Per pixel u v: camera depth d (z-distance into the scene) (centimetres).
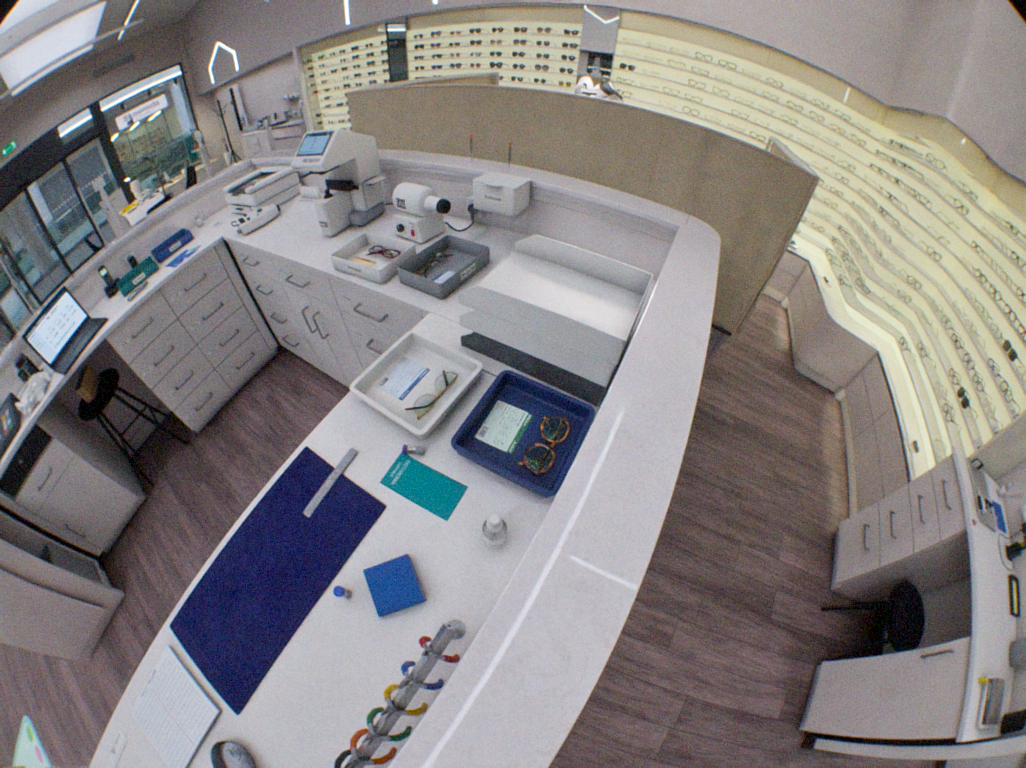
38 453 60.5
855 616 109.0
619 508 38.1
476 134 107.3
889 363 149.0
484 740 23.0
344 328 125.7
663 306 60.9
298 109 381.4
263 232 122.0
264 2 201.6
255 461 153.1
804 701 88.8
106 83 178.0
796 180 66.9
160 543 117.6
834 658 93.7
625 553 34.9
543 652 28.7
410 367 76.6
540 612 31.1
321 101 325.8
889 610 74.6
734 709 93.5
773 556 134.6
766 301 263.8
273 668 38.5
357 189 105.6
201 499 136.3
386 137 122.1
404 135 119.5
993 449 56.9
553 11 173.9
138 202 272.5
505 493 60.9
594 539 35.9
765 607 120.0
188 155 433.1
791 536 140.1
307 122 353.2
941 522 65.7
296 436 163.9
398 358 77.9
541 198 102.7
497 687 26.4
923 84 54.0
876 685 57.2
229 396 174.0
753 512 149.1
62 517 73.5
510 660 28.1
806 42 104.3
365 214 116.6
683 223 86.7
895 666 54.4
